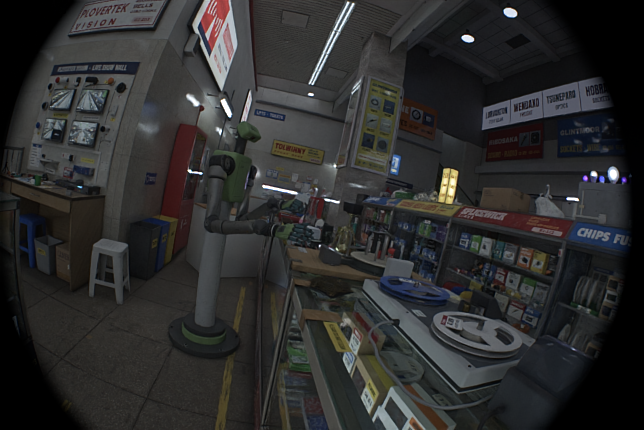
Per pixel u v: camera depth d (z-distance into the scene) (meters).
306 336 0.483
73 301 1.580
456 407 0.268
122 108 2.153
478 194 11.830
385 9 4.262
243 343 1.996
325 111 10.611
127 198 2.368
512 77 9.649
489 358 0.330
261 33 6.127
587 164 5.536
